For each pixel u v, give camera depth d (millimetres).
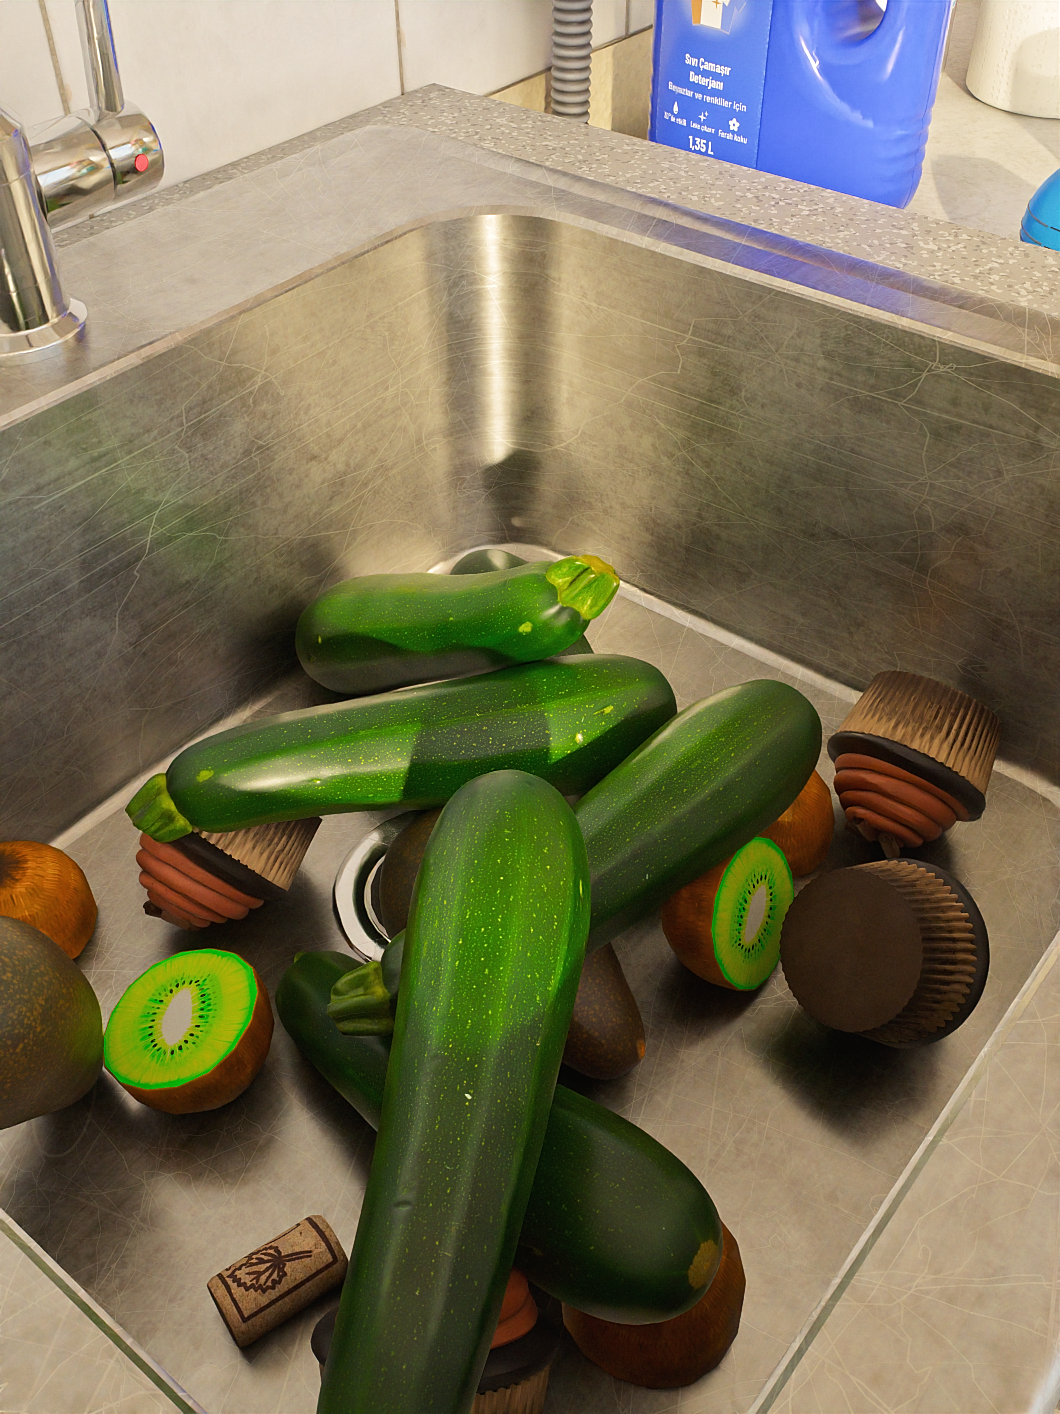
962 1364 228
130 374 495
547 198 598
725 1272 390
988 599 544
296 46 642
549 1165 359
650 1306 344
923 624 570
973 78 834
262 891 486
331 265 554
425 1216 315
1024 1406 222
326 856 543
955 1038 477
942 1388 225
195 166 626
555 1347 352
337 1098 462
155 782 462
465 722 469
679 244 561
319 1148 448
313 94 663
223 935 514
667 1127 453
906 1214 248
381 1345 303
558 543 686
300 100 658
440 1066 333
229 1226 429
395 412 616
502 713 473
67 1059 398
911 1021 443
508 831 366
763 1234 425
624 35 836
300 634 589
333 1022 430
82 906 504
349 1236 426
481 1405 333
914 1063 470
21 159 459
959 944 444
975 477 522
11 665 502
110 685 543
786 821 519
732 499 602
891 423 534
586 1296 349
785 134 674
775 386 559
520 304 618
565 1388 391
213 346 520
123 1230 428
